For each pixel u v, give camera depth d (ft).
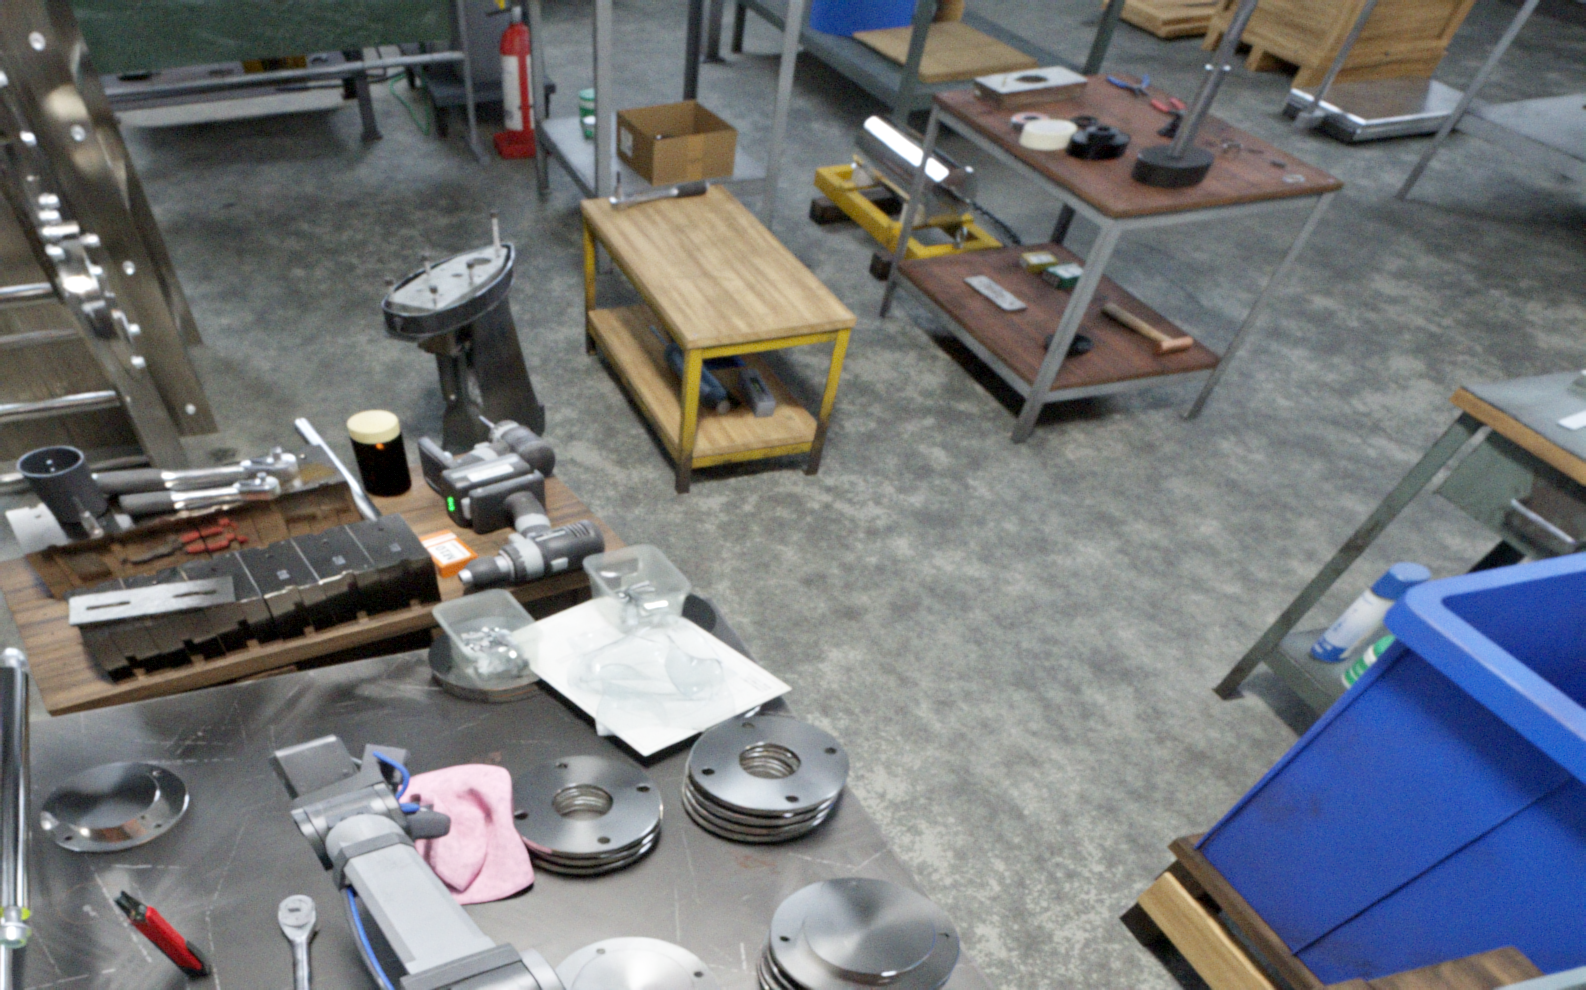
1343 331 9.098
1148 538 7.442
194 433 8.712
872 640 6.892
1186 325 9.259
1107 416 8.417
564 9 15.668
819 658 6.804
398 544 3.981
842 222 10.805
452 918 1.743
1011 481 7.922
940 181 9.281
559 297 10.016
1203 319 9.313
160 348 7.990
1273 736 6.246
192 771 3.669
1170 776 6.085
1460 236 10.113
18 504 8.214
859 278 10.031
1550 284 9.473
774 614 7.086
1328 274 9.740
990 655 6.763
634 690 3.711
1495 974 2.997
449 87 12.187
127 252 7.312
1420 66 12.540
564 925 3.216
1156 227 10.471
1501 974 2.997
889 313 9.563
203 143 12.833
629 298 9.952
